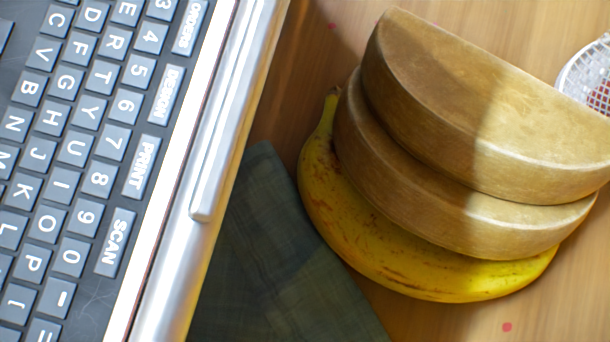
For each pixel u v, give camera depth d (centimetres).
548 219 23.1
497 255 23.6
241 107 5.7
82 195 27.7
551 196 22.6
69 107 28.6
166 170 27.9
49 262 27.0
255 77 5.8
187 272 5.7
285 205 27.2
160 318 5.6
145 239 27.2
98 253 27.1
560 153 21.9
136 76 28.9
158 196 27.6
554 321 27.5
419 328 27.5
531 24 31.0
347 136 24.9
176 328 5.6
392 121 23.6
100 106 28.6
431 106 22.2
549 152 21.8
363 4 31.5
